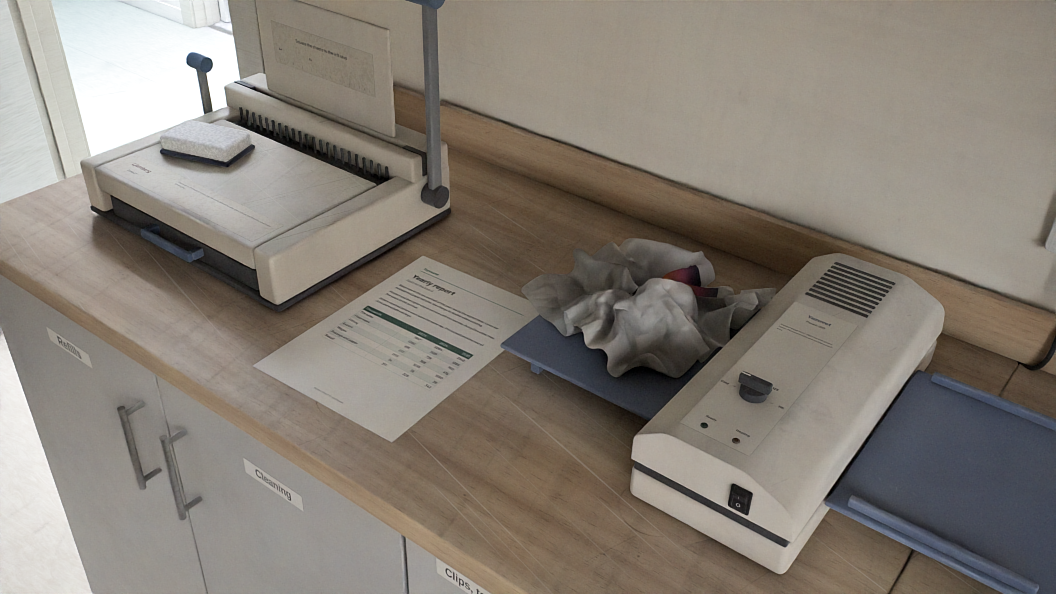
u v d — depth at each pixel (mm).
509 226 1380
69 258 1281
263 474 1124
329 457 989
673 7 1254
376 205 1256
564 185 1464
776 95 1220
